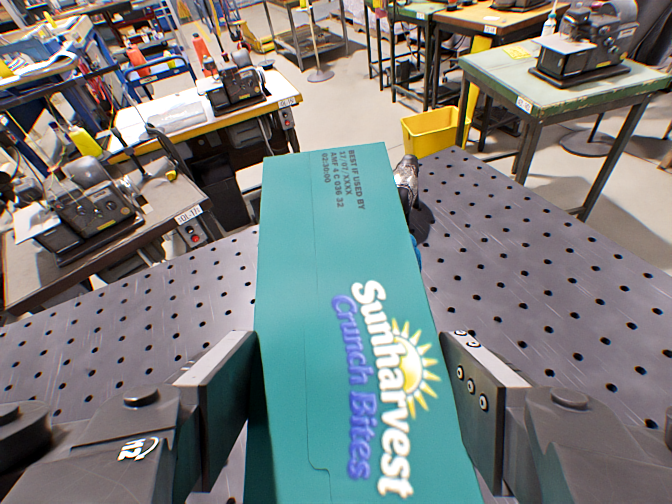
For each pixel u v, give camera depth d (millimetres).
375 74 3654
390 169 133
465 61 1511
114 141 1550
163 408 51
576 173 1986
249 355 90
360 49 4363
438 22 2165
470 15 1981
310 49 4033
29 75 2104
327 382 87
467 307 545
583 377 444
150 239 1023
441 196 748
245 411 86
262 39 5347
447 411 82
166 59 2392
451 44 3459
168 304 661
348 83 3605
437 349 91
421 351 90
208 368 69
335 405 84
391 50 2753
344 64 4059
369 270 106
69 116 4486
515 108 1272
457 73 3298
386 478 74
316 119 3114
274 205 127
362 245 112
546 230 629
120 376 565
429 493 73
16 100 930
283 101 1568
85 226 958
